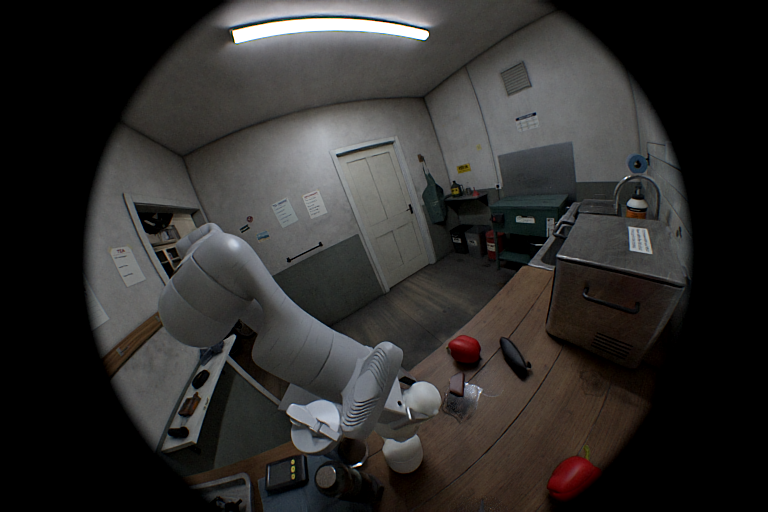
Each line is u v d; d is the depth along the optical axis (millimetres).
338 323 2311
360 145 2020
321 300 2199
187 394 459
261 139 1510
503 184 2021
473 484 184
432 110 2288
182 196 1054
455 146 2342
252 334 2177
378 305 2405
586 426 171
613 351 224
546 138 1304
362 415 112
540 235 1449
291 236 1894
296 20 525
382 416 161
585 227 344
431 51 1185
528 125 1383
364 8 591
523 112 1345
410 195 2546
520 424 249
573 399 231
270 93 1109
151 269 576
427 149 2485
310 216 1948
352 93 1662
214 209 1436
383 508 179
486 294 1843
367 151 2145
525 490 135
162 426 263
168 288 85
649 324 149
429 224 2762
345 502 196
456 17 741
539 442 199
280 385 1535
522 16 628
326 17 584
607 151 869
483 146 1981
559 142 1215
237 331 1903
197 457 302
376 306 2399
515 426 251
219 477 214
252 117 1298
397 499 193
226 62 581
